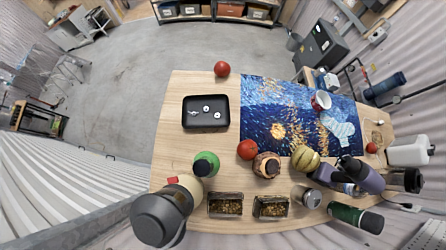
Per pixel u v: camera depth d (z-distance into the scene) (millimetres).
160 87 1462
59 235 81
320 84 957
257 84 441
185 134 395
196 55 1602
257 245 261
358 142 380
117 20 1868
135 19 2031
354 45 675
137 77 1518
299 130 397
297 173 359
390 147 325
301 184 348
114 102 1418
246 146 326
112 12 1635
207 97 418
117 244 182
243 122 404
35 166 240
